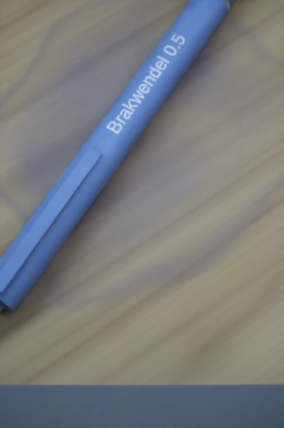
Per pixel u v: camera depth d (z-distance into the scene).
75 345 0.201
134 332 0.202
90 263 0.208
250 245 0.209
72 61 0.227
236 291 0.205
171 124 0.220
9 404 0.090
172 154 0.218
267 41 0.229
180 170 0.216
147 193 0.214
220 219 0.211
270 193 0.214
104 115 0.221
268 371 0.198
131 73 0.226
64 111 0.222
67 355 0.200
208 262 0.208
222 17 0.224
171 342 0.201
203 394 0.092
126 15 0.232
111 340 0.201
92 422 0.088
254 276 0.206
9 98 0.223
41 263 0.199
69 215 0.202
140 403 0.090
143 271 0.207
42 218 0.199
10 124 0.221
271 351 0.200
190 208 0.212
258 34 0.230
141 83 0.213
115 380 0.198
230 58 0.227
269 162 0.217
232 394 0.092
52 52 0.228
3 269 0.195
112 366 0.199
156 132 0.220
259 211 0.212
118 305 0.204
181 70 0.217
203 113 0.221
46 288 0.206
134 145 0.218
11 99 0.223
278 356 0.200
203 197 0.213
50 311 0.204
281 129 0.220
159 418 0.089
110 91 0.224
